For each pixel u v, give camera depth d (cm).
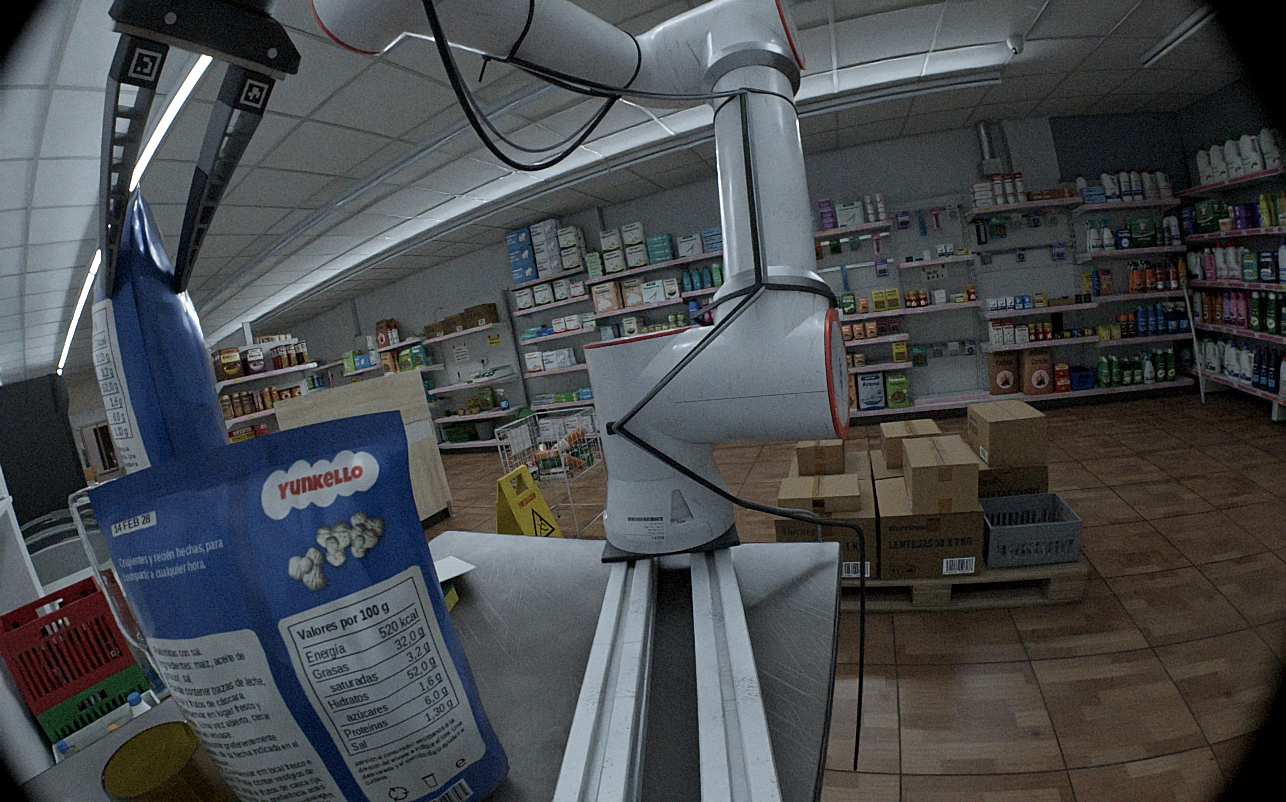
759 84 43.1
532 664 39.4
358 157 253.8
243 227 296.5
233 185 229.3
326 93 177.9
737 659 30.3
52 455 228.3
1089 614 124.1
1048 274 337.1
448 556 65.9
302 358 410.5
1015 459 169.0
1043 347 332.7
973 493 143.7
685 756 27.1
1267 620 75.4
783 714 28.9
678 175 440.0
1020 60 216.0
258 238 328.5
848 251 410.0
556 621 45.8
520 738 30.7
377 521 21.4
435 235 465.4
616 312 488.0
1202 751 58.1
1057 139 314.0
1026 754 87.9
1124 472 203.3
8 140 91.3
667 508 46.9
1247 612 84.1
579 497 371.5
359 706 19.5
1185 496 159.1
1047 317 345.6
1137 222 270.2
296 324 815.7
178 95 125.9
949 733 104.5
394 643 20.7
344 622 19.6
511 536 69.9
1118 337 296.0
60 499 230.6
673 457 46.9
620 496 49.3
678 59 48.9
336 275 538.0
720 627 35.3
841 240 408.5
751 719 24.7
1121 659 100.3
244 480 19.6
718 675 29.1
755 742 23.0
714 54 44.9
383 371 704.6
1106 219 284.6
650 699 33.0
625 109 274.9
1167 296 287.6
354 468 21.6
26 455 209.4
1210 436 199.4
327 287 561.2
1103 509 179.3
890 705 121.7
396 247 489.2
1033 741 90.5
